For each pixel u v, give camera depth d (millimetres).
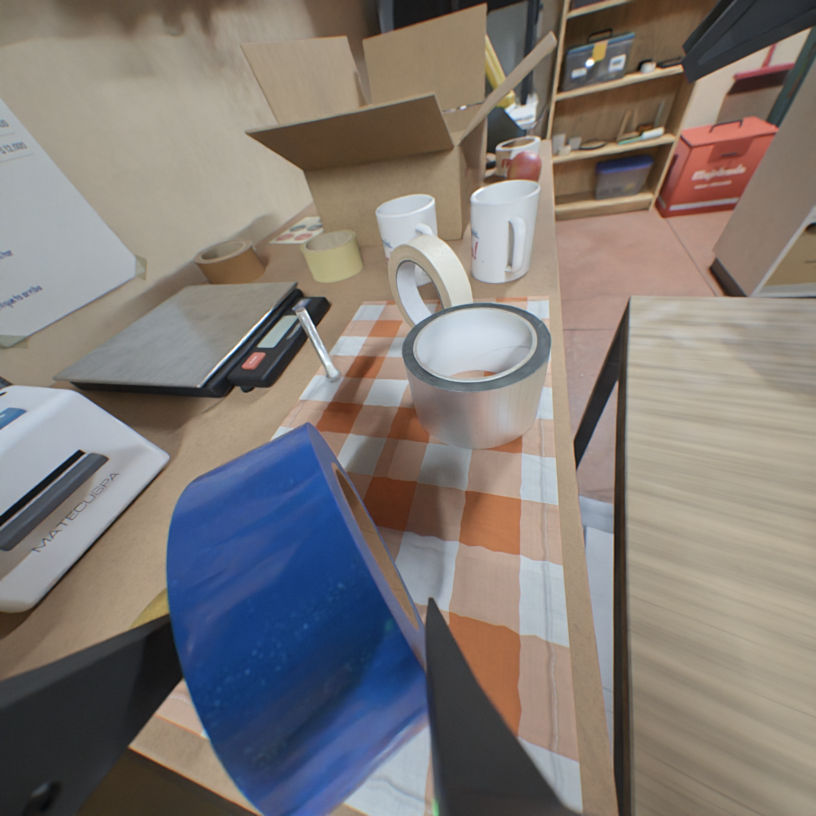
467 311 267
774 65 2010
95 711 76
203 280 626
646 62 2053
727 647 210
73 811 72
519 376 203
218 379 344
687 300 448
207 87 621
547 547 195
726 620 218
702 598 227
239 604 84
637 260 1984
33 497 217
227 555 90
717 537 250
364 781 98
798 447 288
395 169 506
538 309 370
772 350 364
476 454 249
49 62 425
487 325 273
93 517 248
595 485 1069
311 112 573
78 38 450
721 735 187
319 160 499
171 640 92
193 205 602
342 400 320
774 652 205
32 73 412
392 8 1133
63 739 71
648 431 321
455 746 51
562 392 280
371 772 96
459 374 317
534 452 241
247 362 356
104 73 478
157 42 539
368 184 531
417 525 218
